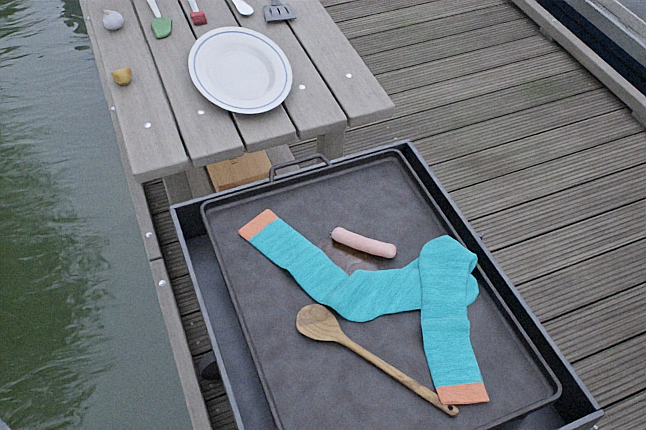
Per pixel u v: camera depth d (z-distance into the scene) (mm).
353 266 992
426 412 836
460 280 951
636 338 1793
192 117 1296
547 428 934
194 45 1421
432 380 867
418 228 1047
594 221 2082
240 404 950
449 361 877
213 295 1078
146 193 2131
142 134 1260
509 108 2461
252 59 1423
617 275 1938
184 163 1218
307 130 1282
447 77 2586
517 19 2890
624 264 1966
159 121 1287
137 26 1514
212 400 1649
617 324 1822
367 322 926
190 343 1758
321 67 1416
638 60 2812
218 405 1640
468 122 2402
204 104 1325
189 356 1647
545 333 929
